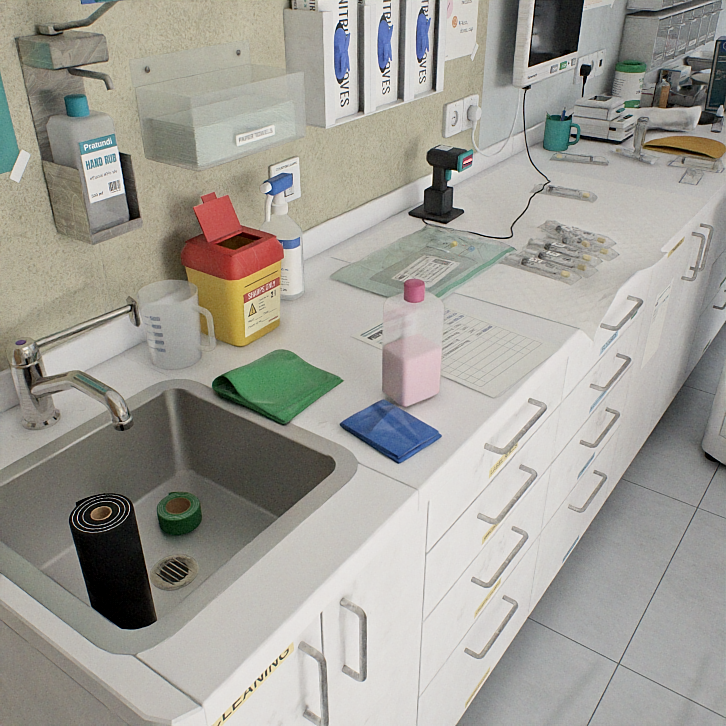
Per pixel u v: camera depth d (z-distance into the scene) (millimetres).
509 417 1253
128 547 875
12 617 813
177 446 1226
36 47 968
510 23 2071
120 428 957
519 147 2324
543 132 2439
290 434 1075
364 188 1738
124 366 1240
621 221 1805
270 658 786
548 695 1728
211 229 1249
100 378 1208
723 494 2323
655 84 2998
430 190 1794
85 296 1199
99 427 1092
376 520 925
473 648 1490
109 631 781
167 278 1329
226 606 811
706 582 2018
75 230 1090
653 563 2078
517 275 1540
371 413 1099
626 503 2288
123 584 890
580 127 2451
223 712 742
